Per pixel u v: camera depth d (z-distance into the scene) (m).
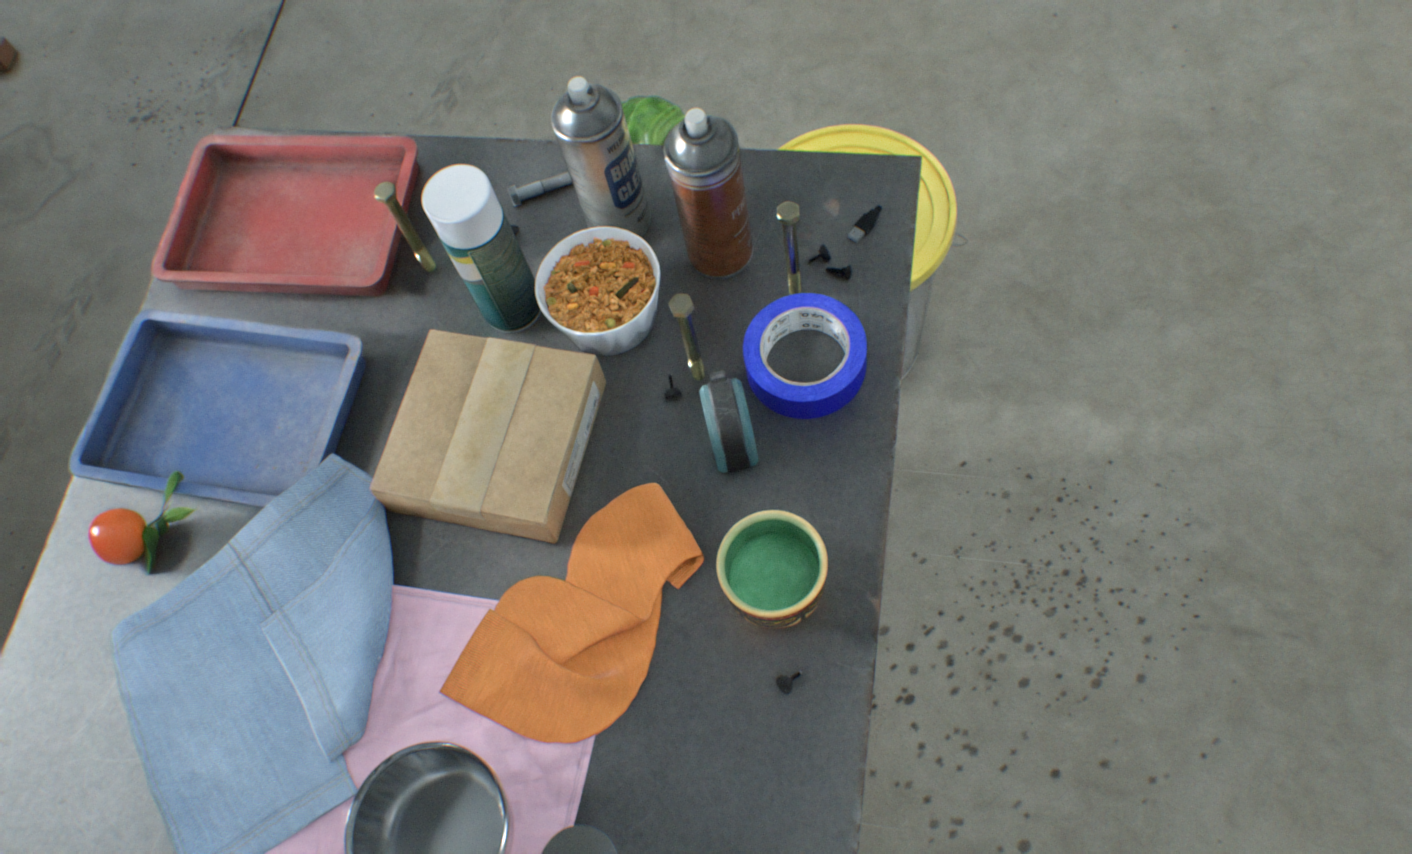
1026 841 1.677
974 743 1.744
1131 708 1.736
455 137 1.253
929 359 2.027
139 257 2.360
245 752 0.986
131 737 1.011
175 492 1.072
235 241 1.227
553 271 1.093
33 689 1.043
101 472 1.089
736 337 1.102
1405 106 2.118
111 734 1.015
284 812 0.957
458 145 1.248
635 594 1.001
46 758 1.013
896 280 1.105
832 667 0.957
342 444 1.109
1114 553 1.839
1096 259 2.067
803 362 1.081
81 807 0.990
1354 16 2.217
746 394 1.074
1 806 1.000
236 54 2.571
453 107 2.420
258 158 1.262
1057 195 2.135
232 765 0.980
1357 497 1.826
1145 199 2.107
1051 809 1.691
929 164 1.744
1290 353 1.943
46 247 2.404
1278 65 2.193
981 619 1.822
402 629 1.020
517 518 0.998
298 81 2.511
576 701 0.964
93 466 1.119
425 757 0.933
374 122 2.432
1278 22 2.235
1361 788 1.649
